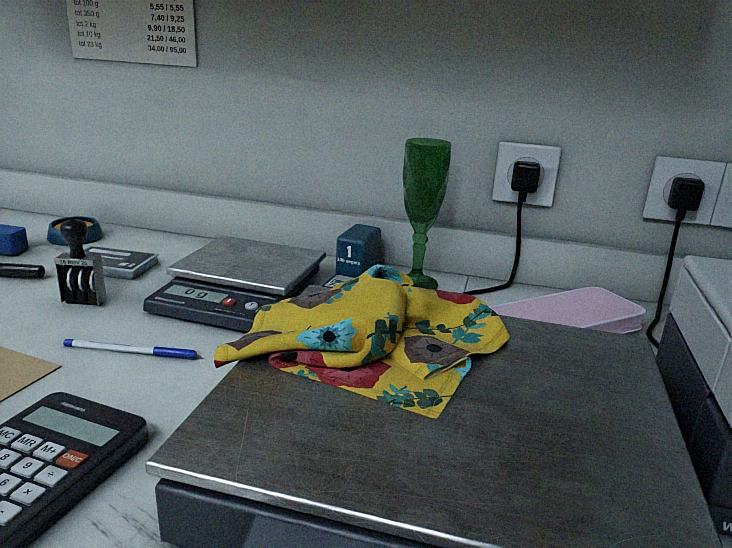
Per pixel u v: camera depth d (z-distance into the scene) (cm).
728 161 78.1
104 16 93.0
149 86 95.6
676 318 57.3
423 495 38.0
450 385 49.6
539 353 55.7
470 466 40.7
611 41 76.6
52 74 99.4
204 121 95.3
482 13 79.4
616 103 79.0
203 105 94.4
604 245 86.0
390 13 82.3
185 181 100.1
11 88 102.5
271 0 85.9
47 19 96.1
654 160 80.3
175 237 100.1
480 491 38.6
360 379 49.8
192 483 39.0
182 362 64.2
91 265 72.7
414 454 41.6
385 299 56.2
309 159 93.0
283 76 89.4
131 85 96.4
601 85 78.7
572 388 50.4
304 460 40.4
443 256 90.9
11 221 103.4
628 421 46.5
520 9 78.0
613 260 84.5
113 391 58.7
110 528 43.1
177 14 89.8
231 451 40.9
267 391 47.7
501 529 35.7
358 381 49.5
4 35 99.2
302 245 96.5
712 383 46.2
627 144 80.5
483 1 78.8
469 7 79.5
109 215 104.2
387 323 52.0
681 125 78.0
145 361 64.0
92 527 43.1
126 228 103.1
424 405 46.8
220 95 93.1
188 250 94.9
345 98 88.2
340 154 91.4
